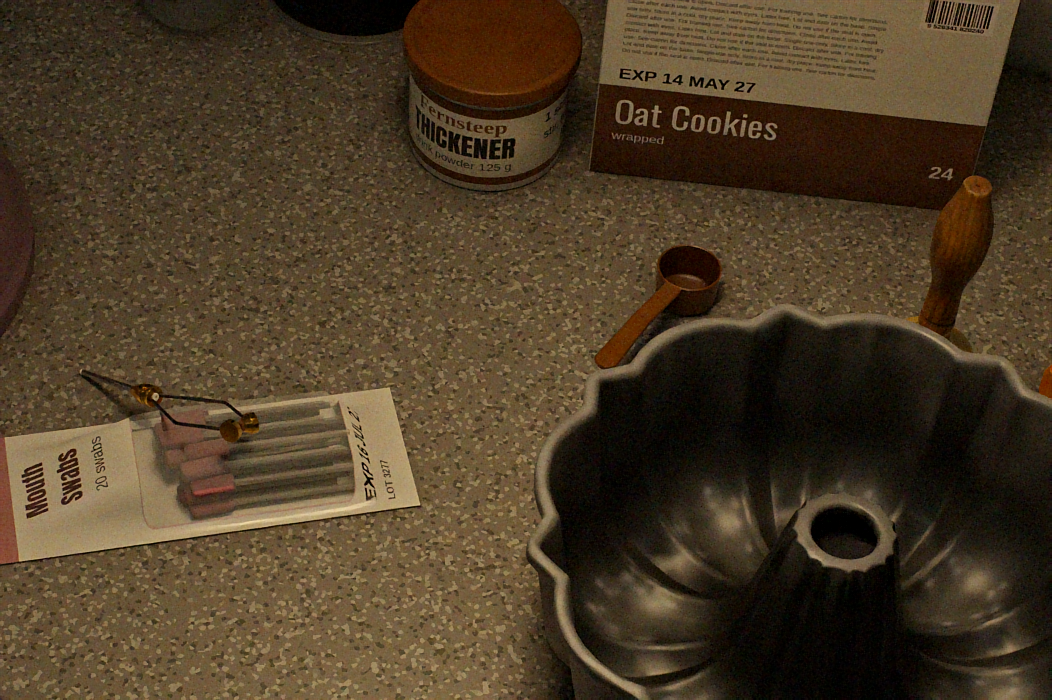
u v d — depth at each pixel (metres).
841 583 0.986
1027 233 1.270
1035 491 1.079
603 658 1.051
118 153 1.261
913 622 1.076
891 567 0.995
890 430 1.116
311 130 1.284
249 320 1.187
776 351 1.095
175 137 1.272
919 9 1.180
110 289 1.195
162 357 1.167
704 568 1.090
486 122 1.224
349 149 1.276
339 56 1.326
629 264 1.233
